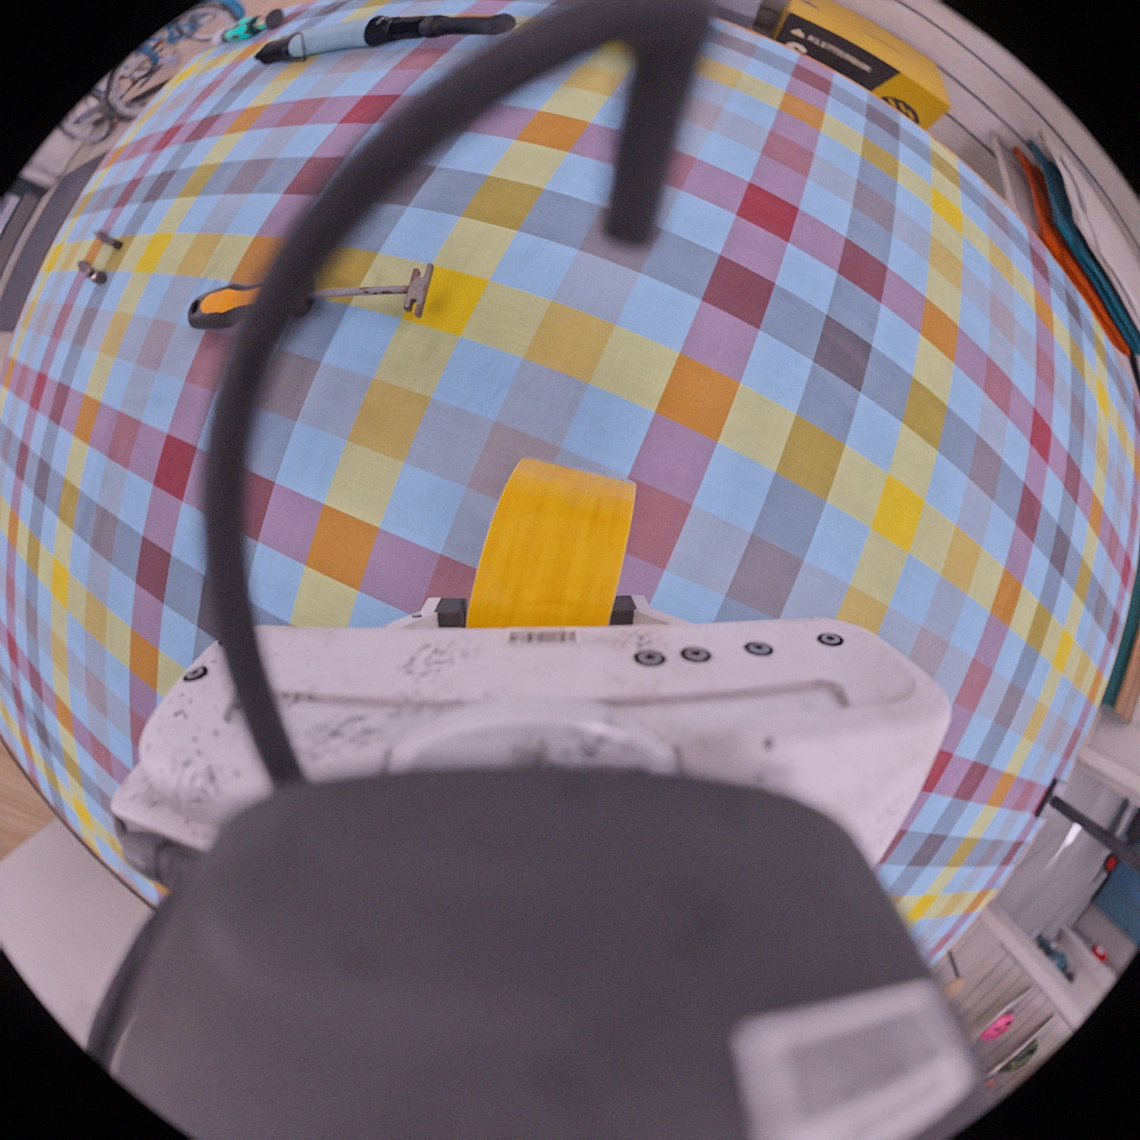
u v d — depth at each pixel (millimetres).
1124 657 950
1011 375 287
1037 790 356
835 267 275
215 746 74
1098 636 331
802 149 257
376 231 265
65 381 260
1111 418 292
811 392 289
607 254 274
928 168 254
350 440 287
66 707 308
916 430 294
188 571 294
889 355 286
